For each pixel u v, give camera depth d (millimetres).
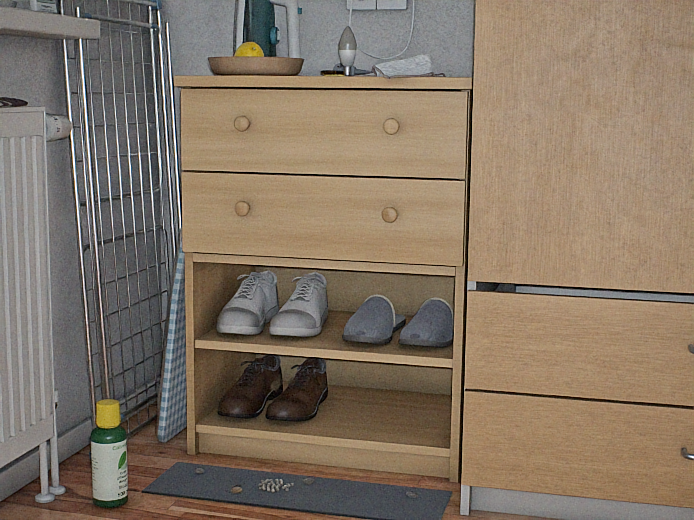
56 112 2099
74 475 2093
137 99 2450
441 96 1959
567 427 1830
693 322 1748
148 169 2528
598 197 1756
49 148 2080
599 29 1715
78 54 2075
